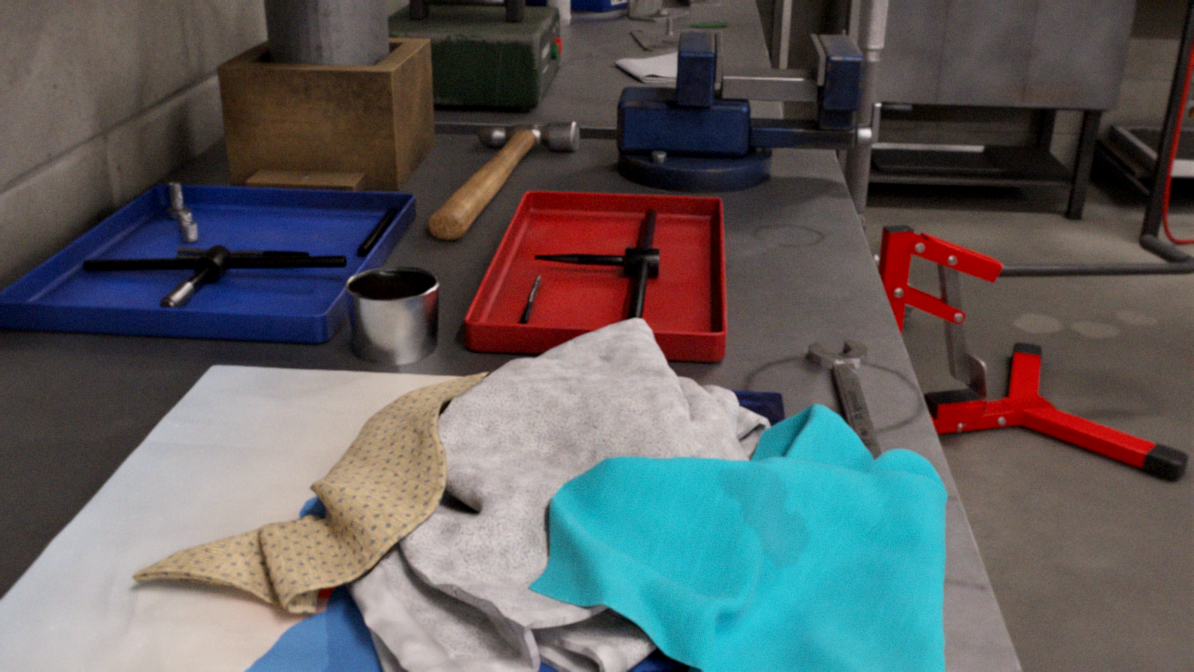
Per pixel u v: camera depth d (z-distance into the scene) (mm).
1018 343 2893
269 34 1101
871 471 589
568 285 879
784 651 498
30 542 574
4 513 597
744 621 514
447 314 835
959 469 2423
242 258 876
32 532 582
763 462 551
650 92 1145
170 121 1152
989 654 505
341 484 556
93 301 843
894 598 517
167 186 1035
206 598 534
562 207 1031
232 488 619
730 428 607
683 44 1103
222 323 783
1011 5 3571
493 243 971
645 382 600
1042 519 2255
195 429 676
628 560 507
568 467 563
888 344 795
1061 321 3128
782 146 1132
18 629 513
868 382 742
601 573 494
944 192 4168
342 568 525
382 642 500
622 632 497
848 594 528
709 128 1116
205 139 1236
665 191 1106
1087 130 3782
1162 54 4179
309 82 1066
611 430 569
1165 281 3400
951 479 636
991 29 3604
